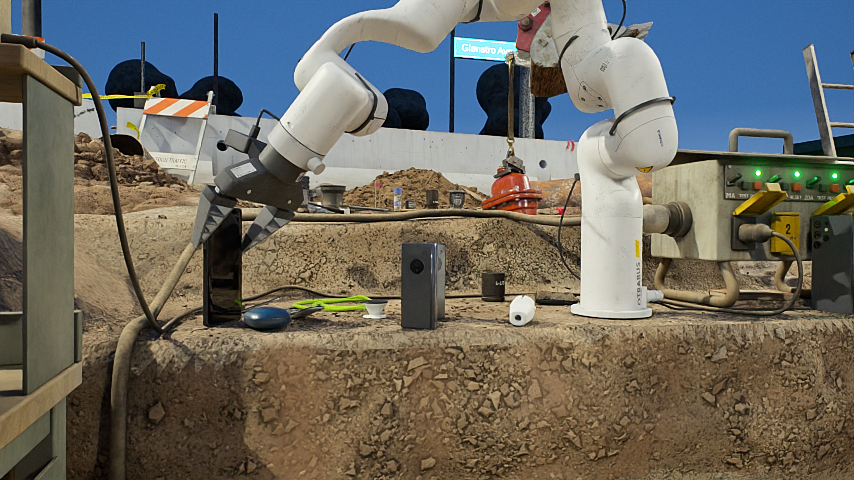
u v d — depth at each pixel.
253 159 0.814
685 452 0.870
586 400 0.822
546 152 7.799
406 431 0.776
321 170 0.821
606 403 0.827
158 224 1.169
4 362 0.592
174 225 1.177
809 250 1.132
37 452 0.574
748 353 0.874
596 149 0.964
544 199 6.470
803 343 0.903
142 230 1.152
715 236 1.083
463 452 0.802
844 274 1.020
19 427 0.462
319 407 0.749
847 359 0.940
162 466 0.698
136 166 3.906
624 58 0.878
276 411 0.735
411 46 0.919
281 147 0.802
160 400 0.700
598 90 0.915
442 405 0.797
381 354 0.775
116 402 0.673
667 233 1.156
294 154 0.803
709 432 0.866
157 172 3.992
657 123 0.889
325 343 0.758
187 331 0.806
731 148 1.194
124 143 5.475
